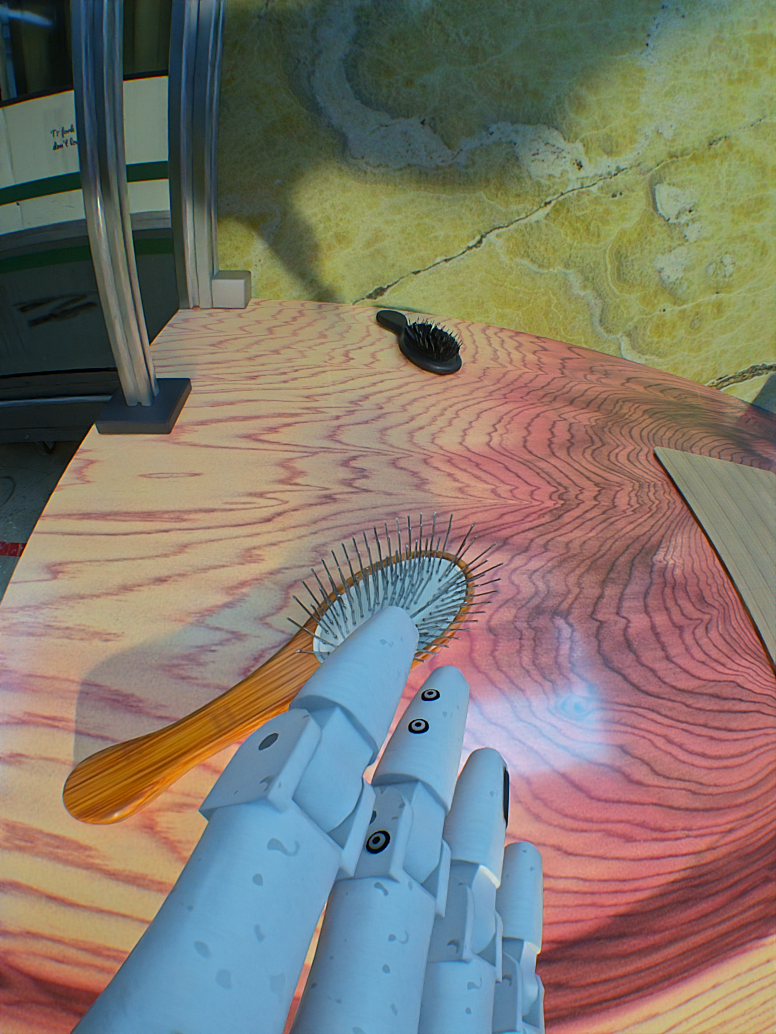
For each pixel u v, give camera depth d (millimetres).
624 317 480
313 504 240
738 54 182
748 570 276
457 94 269
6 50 1415
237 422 276
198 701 156
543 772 162
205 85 213
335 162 319
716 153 285
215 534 213
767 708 196
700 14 159
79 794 108
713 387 578
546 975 100
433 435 305
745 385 574
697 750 175
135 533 202
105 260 174
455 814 63
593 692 192
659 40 195
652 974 96
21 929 72
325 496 246
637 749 173
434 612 190
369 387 333
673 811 152
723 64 197
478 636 203
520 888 59
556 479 300
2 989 52
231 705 147
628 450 355
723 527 306
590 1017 85
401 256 410
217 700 147
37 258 568
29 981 59
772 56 169
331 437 282
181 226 316
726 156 285
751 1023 69
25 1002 53
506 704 182
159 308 741
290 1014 81
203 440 258
